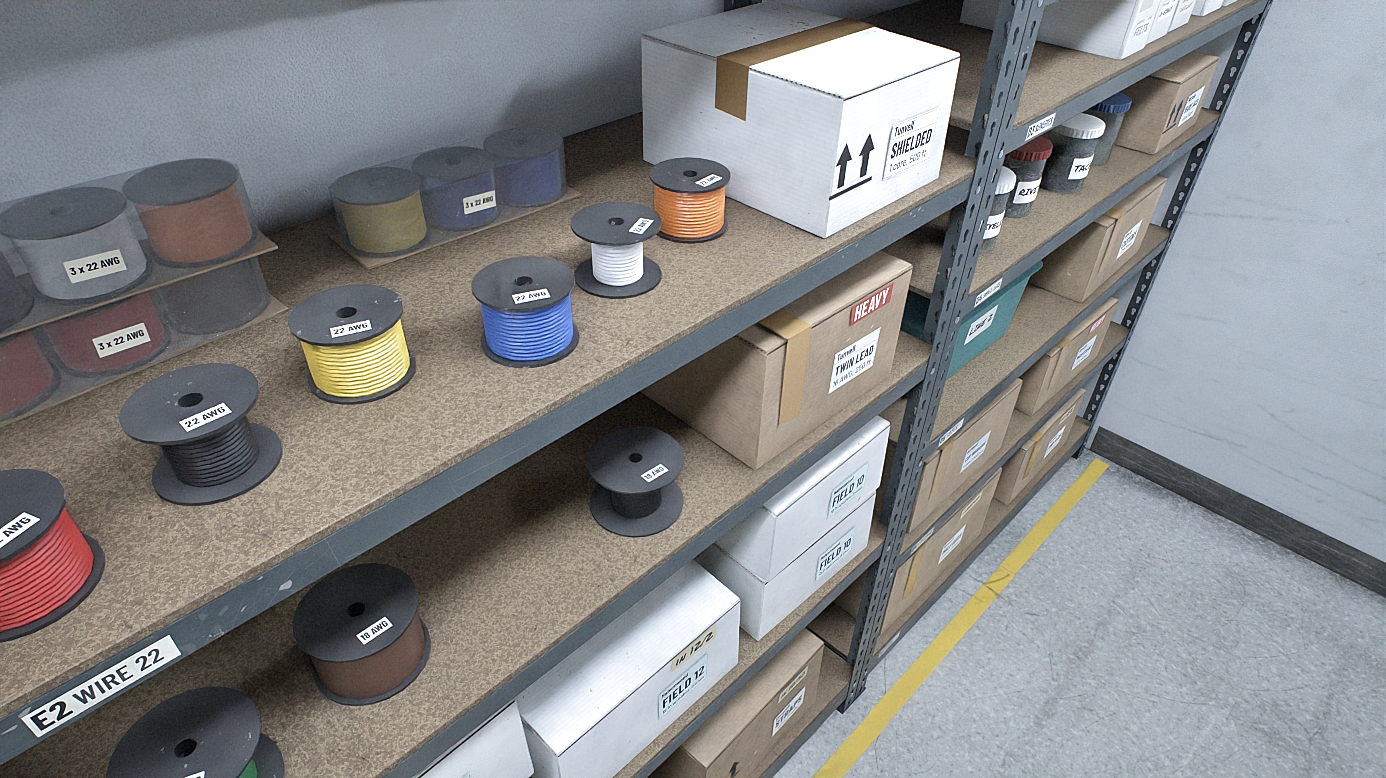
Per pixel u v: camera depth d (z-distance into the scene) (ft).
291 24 2.811
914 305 5.988
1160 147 5.738
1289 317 6.784
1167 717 6.275
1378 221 6.099
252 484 2.016
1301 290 6.640
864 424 4.005
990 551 7.520
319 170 3.105
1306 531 7.423
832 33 3.311
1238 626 6.935
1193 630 6.895
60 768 2.487
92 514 1.943
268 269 2.825
